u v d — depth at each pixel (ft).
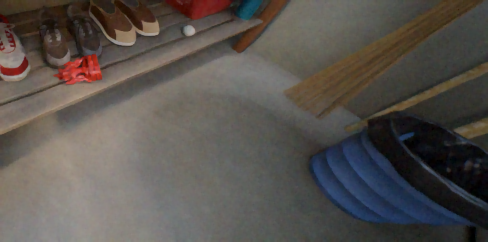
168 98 2.740
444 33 2.147
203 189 1.971
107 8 2.648
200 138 2.362
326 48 2.965
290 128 2.604
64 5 2.869
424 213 1.511
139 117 2.476
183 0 3.179
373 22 2.531
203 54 3.533
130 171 2.016
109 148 2.160
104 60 2.136
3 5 2.554
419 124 1.769
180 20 2.923
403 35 2.124
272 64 3.544
